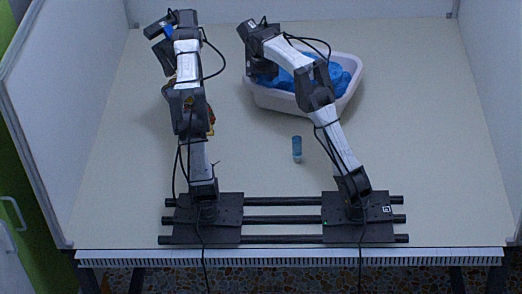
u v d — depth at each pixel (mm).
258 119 2410
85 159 2296
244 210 2111
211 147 2323
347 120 2375
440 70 2538
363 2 2760
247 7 2800
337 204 2068
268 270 3048
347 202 1954
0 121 1900
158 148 2337
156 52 2039
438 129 2312
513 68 1991
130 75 2642
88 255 2030
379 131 2324
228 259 1999
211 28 2836
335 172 1960
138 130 2410
